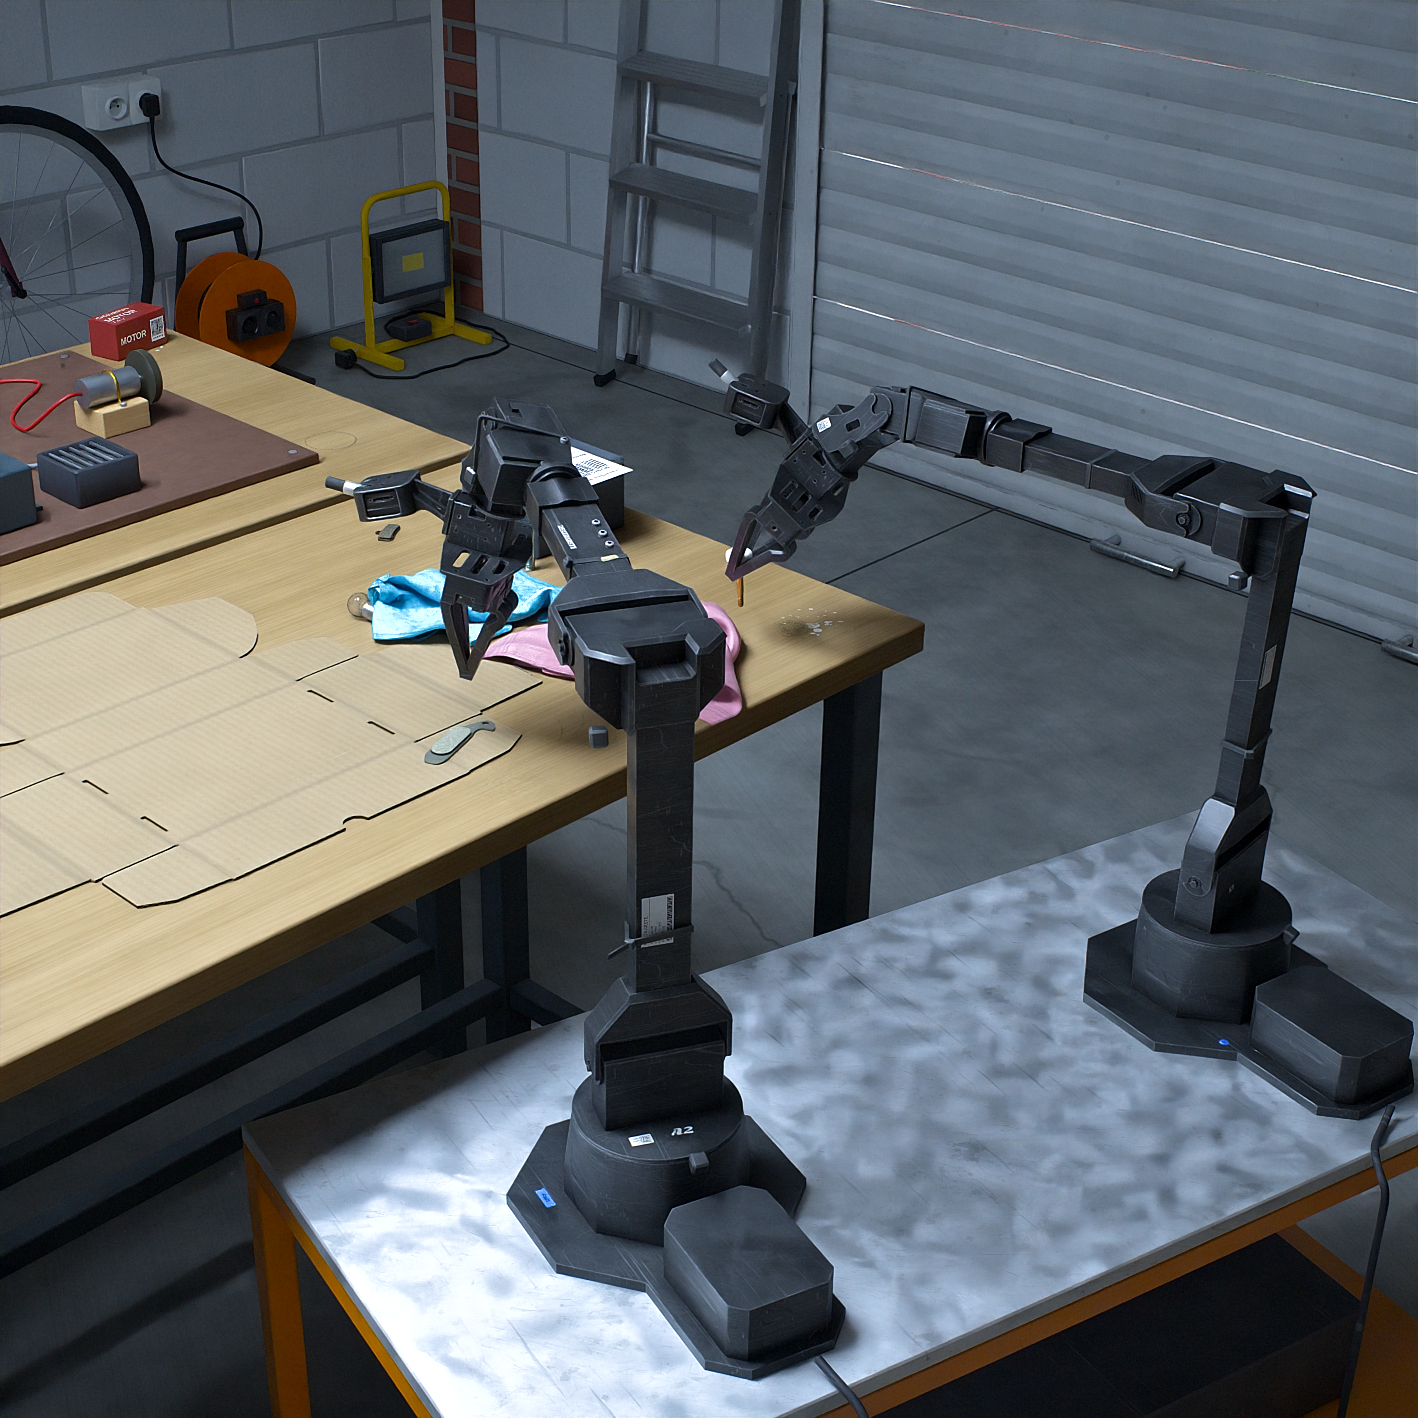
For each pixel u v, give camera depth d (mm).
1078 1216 1670
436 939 2746
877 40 4317
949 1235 1649
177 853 1715
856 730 2131
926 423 1858
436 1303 1578
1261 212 3872
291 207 5145
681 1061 1614
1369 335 3794
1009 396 4358
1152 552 4216
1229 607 4054
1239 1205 1682
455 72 5256
